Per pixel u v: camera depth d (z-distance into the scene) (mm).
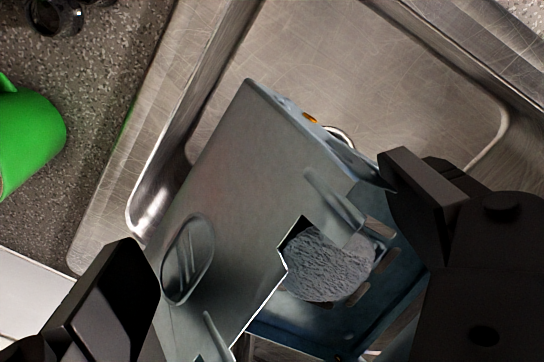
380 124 523
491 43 300
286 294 140
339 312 148
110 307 88
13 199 429
